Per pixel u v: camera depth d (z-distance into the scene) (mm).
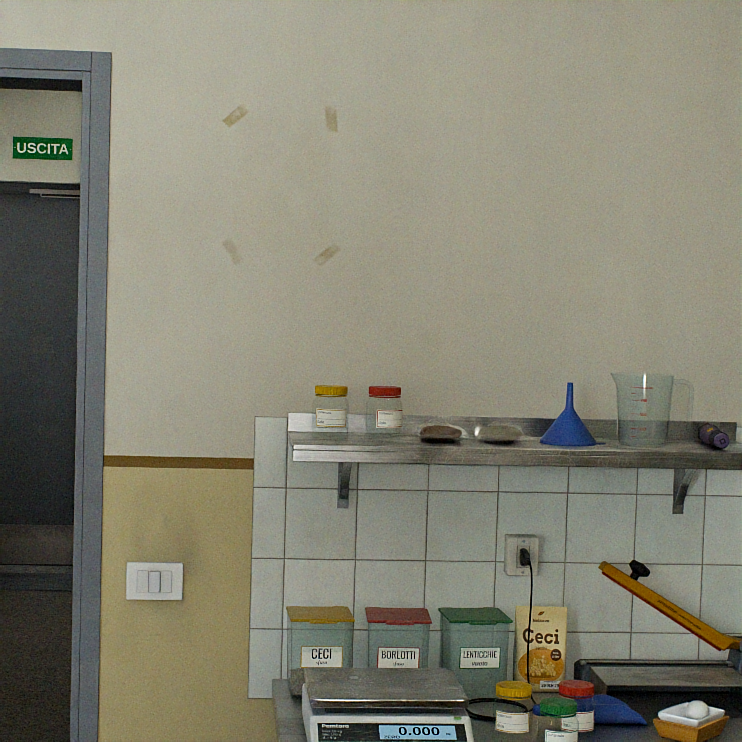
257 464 3582
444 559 3632
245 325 3559
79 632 3567
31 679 7095
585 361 3629
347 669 3256
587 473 3646
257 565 3597
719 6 3602
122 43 3497
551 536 3649
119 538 3567
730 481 3676
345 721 3029
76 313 9513
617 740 3205
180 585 3577
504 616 3508
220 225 3540
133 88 3505
